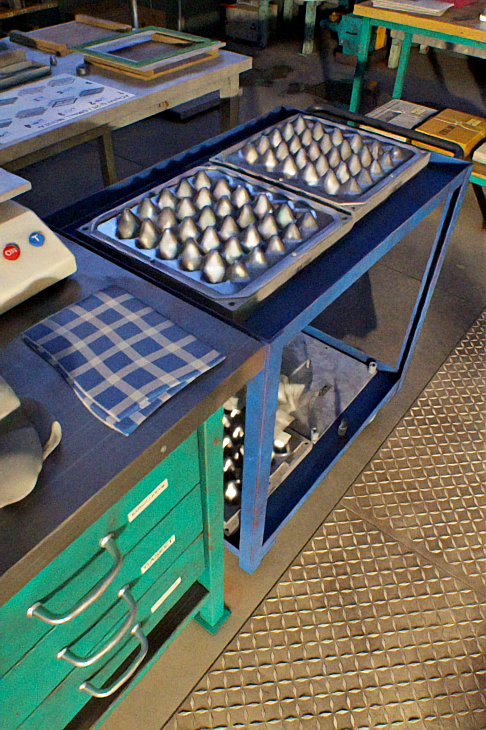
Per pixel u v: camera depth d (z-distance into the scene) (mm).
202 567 1008
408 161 1134
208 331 684
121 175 2831
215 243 894
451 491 1533
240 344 669
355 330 2008
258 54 4427
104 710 951
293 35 4887
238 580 1337
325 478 1553
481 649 1230
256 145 1168
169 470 719
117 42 1476
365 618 1280
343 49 4256
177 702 1142
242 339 675
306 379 1605
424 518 1471
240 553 1189
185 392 611
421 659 1216
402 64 2827
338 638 1246
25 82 1326
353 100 2603
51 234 734
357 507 1491
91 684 814
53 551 503
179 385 615
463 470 1585
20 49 1380
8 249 694
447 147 1231
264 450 906
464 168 1162
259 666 1200
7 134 1097
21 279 688
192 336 671
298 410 1520
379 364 1638
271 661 1208
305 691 1165
